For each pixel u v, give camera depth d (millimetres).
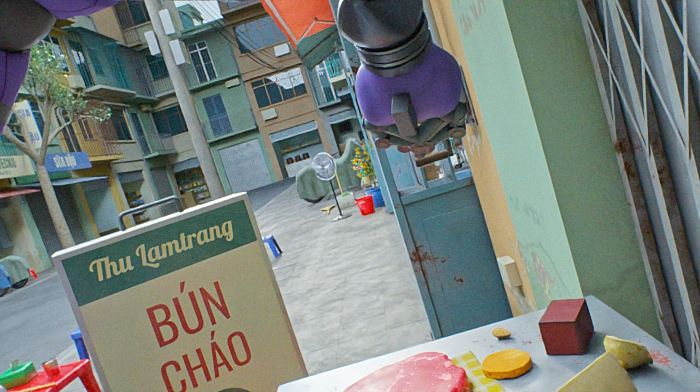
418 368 786
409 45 400
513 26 967
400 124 434
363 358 2821
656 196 876
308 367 2930
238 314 1352
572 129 988
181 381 1287
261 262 1383
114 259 1231
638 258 1016
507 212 1439
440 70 433
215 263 1331
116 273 1232
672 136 821
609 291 1024
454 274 1866
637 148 938
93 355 1206
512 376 715
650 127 841
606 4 893
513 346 807
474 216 1840
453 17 1364
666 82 752
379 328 3182
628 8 820
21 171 15885
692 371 616
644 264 995
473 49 1266
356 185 11505
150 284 1263
